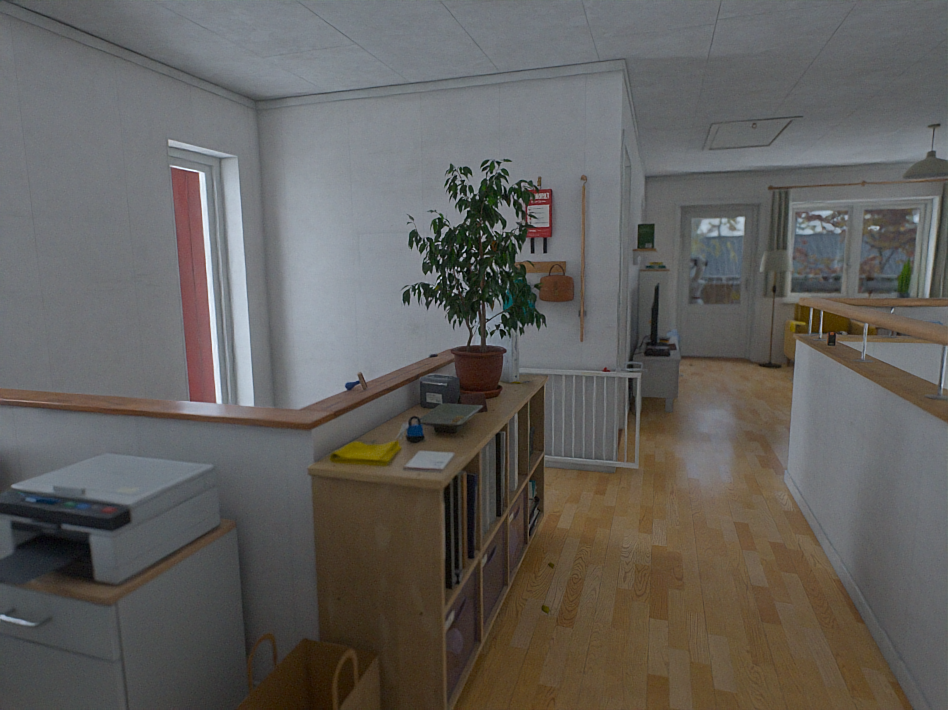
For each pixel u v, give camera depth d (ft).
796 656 6.555
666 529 9.728
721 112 15.301
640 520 10.082
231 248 13.600
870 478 7.220
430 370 8.024
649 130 17.261
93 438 6.164
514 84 11.915
